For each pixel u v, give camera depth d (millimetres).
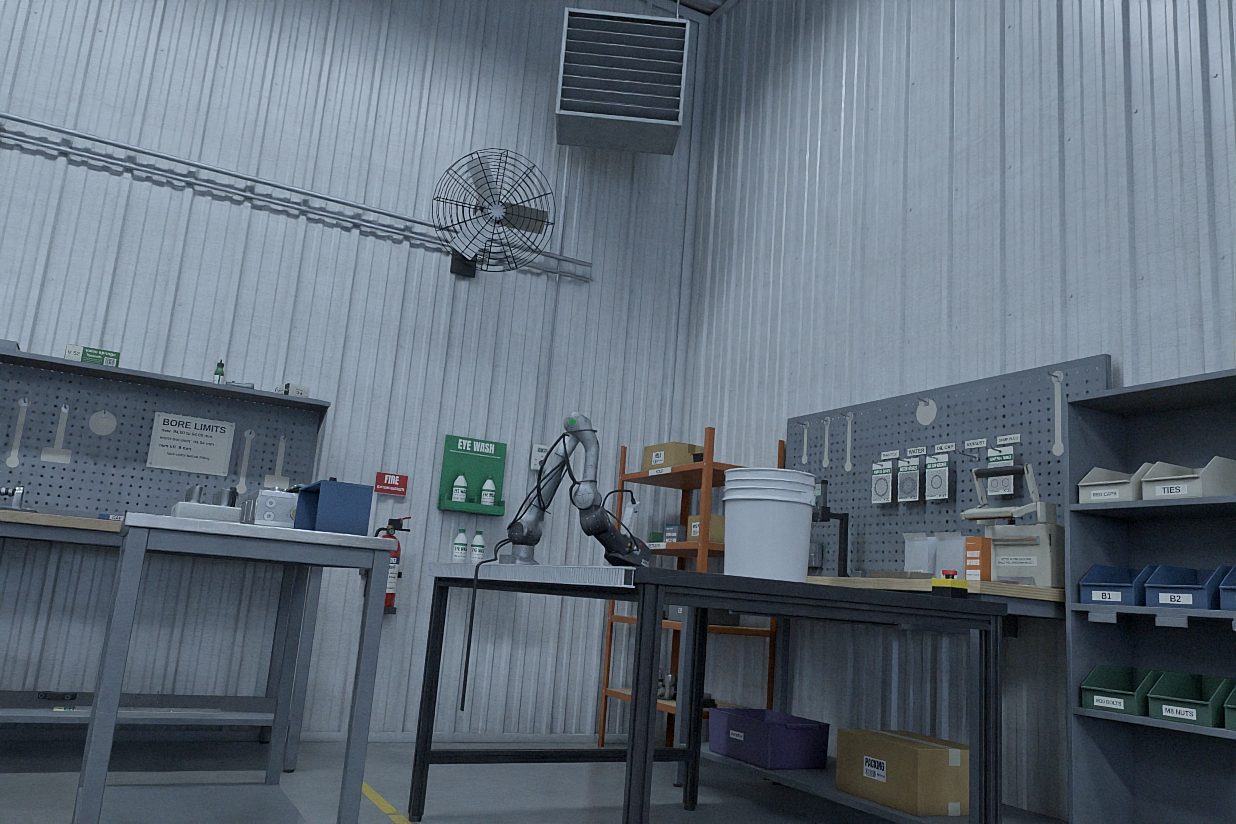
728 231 5528
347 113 4929
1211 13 3092
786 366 4803
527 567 2515
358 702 1926
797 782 3361
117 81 4429
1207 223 2970
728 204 5569
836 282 4571
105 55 4414
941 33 4207
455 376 5002
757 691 4613
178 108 4538
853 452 4197
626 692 4852
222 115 4625
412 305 4946
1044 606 2914
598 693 5144
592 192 5537
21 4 4266
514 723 4895
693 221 5846
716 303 5522
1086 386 3218
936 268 4004
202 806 2343
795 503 2977
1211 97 3046
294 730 3719
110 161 4327
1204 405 2875
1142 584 2726
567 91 4771
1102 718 2851
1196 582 2784
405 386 4868
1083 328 3320
